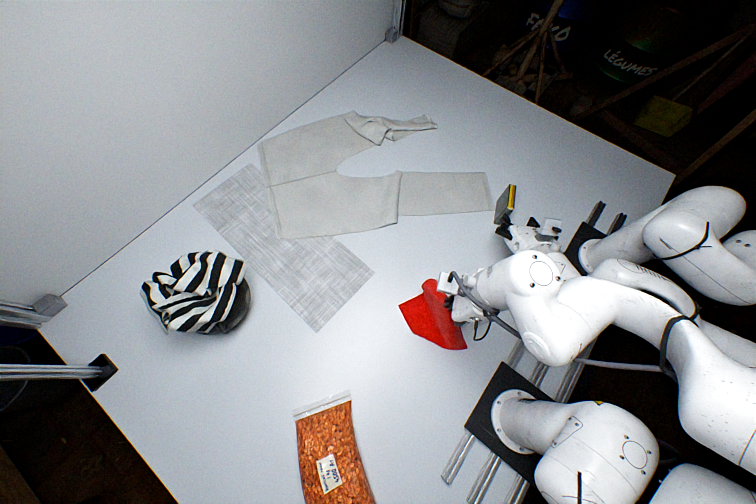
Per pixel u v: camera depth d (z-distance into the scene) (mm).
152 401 707
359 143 1031
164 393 714
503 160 1021
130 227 839
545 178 995
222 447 674
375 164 999
